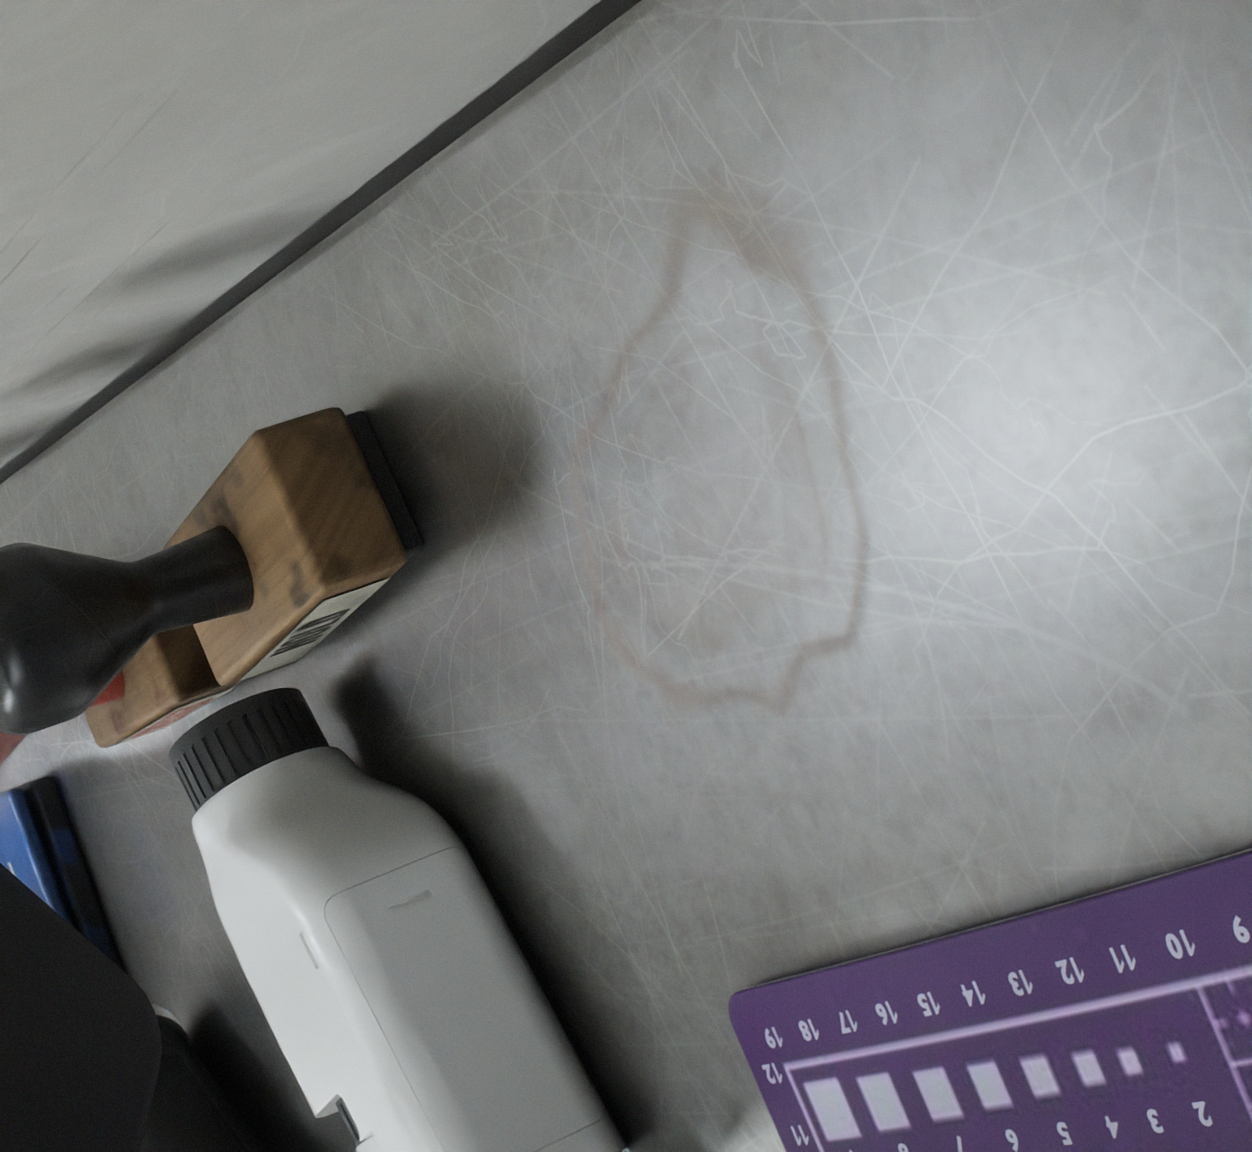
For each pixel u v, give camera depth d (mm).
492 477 343
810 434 268
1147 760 228
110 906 593
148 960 575
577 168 299
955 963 261
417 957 364
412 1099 353
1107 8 207
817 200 255
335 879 370
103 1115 92
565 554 329
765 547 283
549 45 312
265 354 407
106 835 578
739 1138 326
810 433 268
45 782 604
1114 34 207
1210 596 214
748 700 295
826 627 275
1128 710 229
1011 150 224
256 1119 532
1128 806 232
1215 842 221
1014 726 247
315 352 388
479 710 368
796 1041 298
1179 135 203
